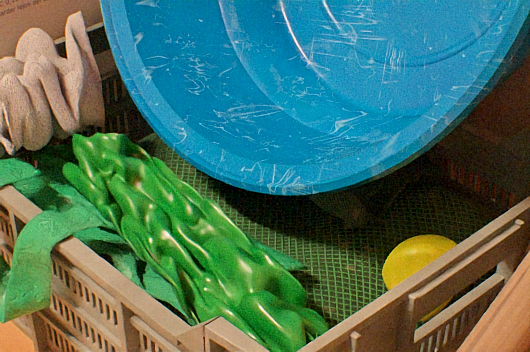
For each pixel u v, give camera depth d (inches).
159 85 38.28
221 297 31.79
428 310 30.34
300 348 29.13
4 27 40.51
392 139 31.65
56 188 37.89
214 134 36.96
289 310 30.07
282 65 41.48
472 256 31.15
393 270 32.94
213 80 39.74
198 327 28.40
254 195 39.32
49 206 37.06
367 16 40.41
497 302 26.09
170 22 40.26
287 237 36.84
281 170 34.31
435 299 30.35
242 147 36.36
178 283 31.08
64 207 37.33
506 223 32.15
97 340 34.85
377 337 29.83
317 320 30.79
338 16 41.28
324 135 38.21
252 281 30.94
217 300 30.89
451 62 38.05
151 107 38.00
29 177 35.98
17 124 36.29
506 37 28.75
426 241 33.75
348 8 40.98
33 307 34.75
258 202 38.96
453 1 38.00
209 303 31.28
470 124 39.10
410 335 30.25
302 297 31.43
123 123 45.58
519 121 42.96
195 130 36.90
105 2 39.49
